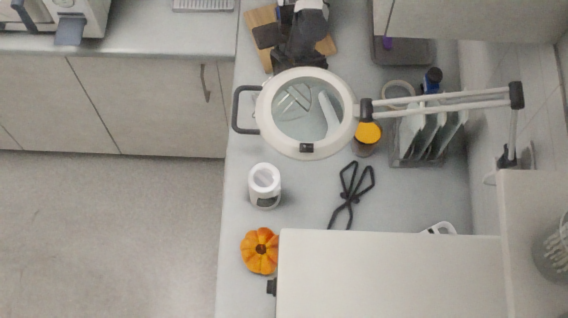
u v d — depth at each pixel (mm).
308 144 981
